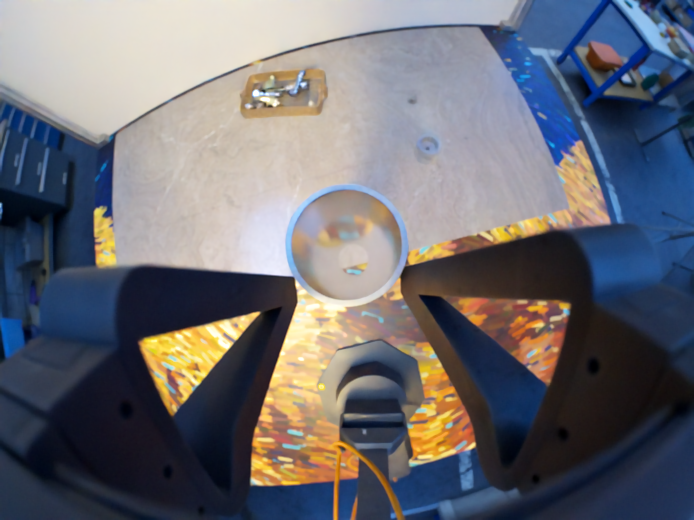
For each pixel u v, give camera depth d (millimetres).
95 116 528
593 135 1364
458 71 562
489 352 60
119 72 442
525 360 505
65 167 1533
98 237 607
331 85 581
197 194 585
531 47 1444
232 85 603
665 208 1264
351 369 507
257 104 571
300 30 541
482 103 551
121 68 434
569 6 1449
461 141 548
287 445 530
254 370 61
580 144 526
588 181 518
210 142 593
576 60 1217
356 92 574
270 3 434
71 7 202
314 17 508
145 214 594
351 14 518
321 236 154
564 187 524
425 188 547
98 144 610
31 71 258
